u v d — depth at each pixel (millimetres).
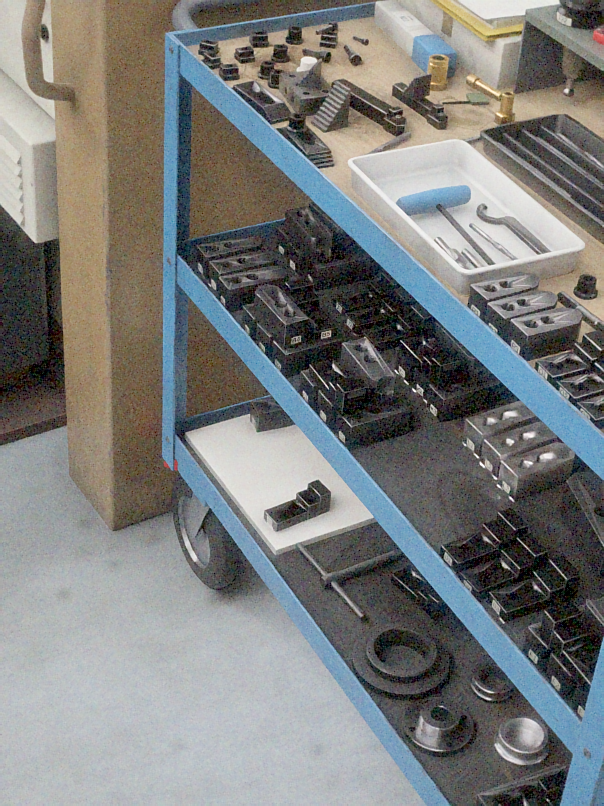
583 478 1770
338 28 2086
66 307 2488
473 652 2055
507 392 1984
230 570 2429
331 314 2105
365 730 2299
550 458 1817
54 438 2815
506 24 1938
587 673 1516
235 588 2527
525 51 1919
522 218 1676
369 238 1643
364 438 1867
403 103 1909
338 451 1845
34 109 2429
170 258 2174
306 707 2328
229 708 2317
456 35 2004
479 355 1502
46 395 2912
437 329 1969
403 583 2131
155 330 2417
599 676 1444
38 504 2665
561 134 1833
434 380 1912
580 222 1679
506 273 1558
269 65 1934
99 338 2400
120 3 2058
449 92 1944
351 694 1992
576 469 1864
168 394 2322
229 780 2207
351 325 2068
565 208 1696
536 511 1796
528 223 1668
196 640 2427
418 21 2039
